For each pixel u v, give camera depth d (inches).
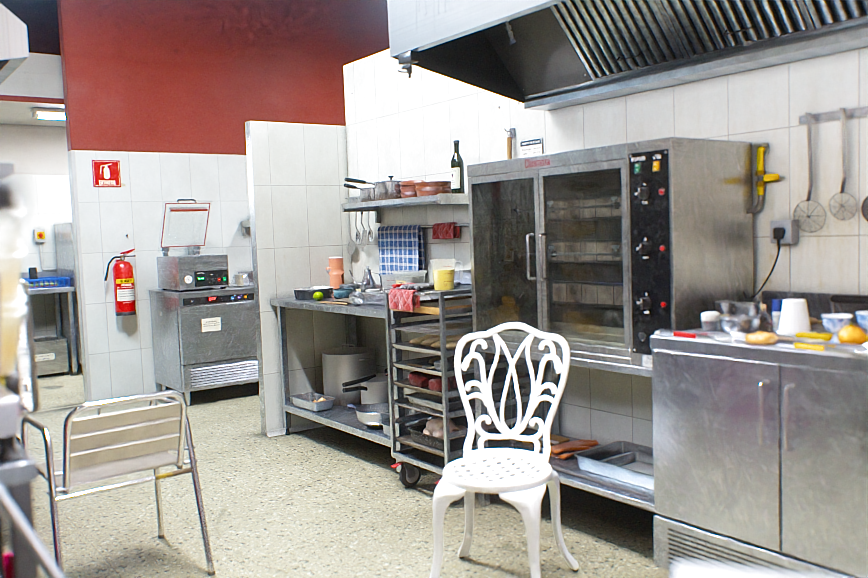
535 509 101.89
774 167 117.85
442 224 178.23
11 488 61.07
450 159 178.48
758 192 118.63
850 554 84.98
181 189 265.26
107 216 251.51
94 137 248.66
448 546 127.40
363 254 210.55
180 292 239.50
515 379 117.58
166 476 118.26
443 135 179.86
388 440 164.37
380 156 200.74
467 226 175.44
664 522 104.11
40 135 322.86
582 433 152.53
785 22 107.36
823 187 112.29
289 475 168.53
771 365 90.61
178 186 264.63
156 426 115.89
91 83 247.58
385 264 197.62
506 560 121.18
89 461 111.24
